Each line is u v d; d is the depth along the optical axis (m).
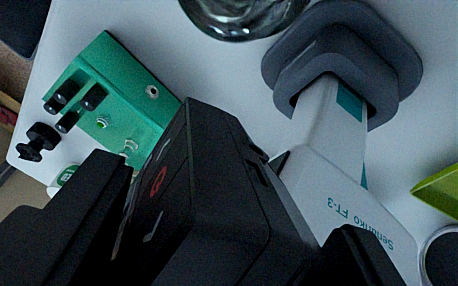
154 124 0.298
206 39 0.265
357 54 0.200
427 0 0.196
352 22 0.210
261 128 0.325
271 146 0.341
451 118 0.251
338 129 0.183
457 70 0.222
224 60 0.275
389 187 0.334
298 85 0.216
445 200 0.308
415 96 0.246
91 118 0.318
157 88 0.311
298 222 0.054
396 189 0.333
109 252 0.061
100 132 0.332
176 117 0.073
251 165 0.052
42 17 0.998
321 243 0.133
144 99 0.296
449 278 0.312
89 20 0.287
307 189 0.141
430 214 0.346
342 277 0.057
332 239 0.064
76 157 0.502
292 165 0.145
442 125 0.258
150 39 0.282
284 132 0.319
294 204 0.073
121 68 0.287
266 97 0.292
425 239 0.384
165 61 0.296
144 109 0.293
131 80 0.291
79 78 0.276
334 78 0.206
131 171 0.056
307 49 0.216
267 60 0.252
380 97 0.204
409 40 0.216
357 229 0.062
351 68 0.195
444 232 0.342
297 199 0.135
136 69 0.299
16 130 0.498
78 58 0.261
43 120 0.446
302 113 0.200
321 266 0.050
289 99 0.230
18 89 1.766
